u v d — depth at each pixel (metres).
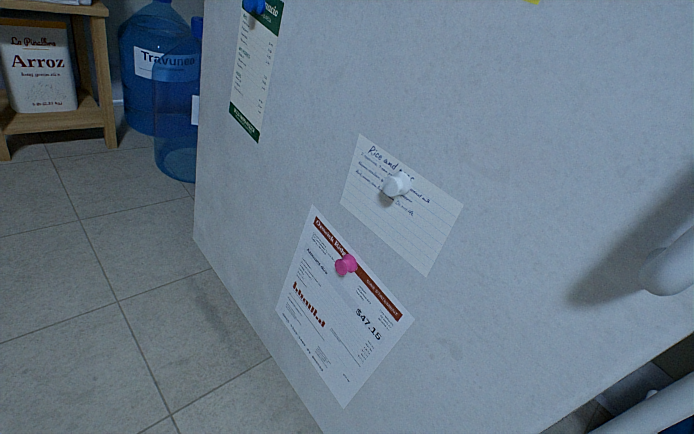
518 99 0.301
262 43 0.532
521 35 0.288
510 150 0.315
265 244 0.677
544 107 0.288
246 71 0.581
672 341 0.269
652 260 0.225
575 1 0.258
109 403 0.716
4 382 0.693
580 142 0.277
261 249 0.693
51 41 1.084
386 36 0.377
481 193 0.344
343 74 0.433
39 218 0.983
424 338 0.444
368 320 0.513
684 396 0.426
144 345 0.817
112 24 1.323
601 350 0.302
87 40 1.305
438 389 0.448
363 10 0.390
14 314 0.787
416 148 0.385
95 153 1.236
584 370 0.316
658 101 0.239
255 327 0.804
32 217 0.979
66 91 1.173
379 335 0.504
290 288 0.650
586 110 0.269
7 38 1.021
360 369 0.556
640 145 0.252
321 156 0.499
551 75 0.280
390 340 0.490
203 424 0.735
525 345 0.350
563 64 0.272
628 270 0.275
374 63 0.397
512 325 0.355
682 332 0.263
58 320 0.804
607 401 1.051
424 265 0.415
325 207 0.520
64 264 0.906
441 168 0.369
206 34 0.644
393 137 0.403
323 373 0.639
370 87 0.409
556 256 0.310
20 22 1.034
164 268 0.979
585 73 0.264
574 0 0.258
